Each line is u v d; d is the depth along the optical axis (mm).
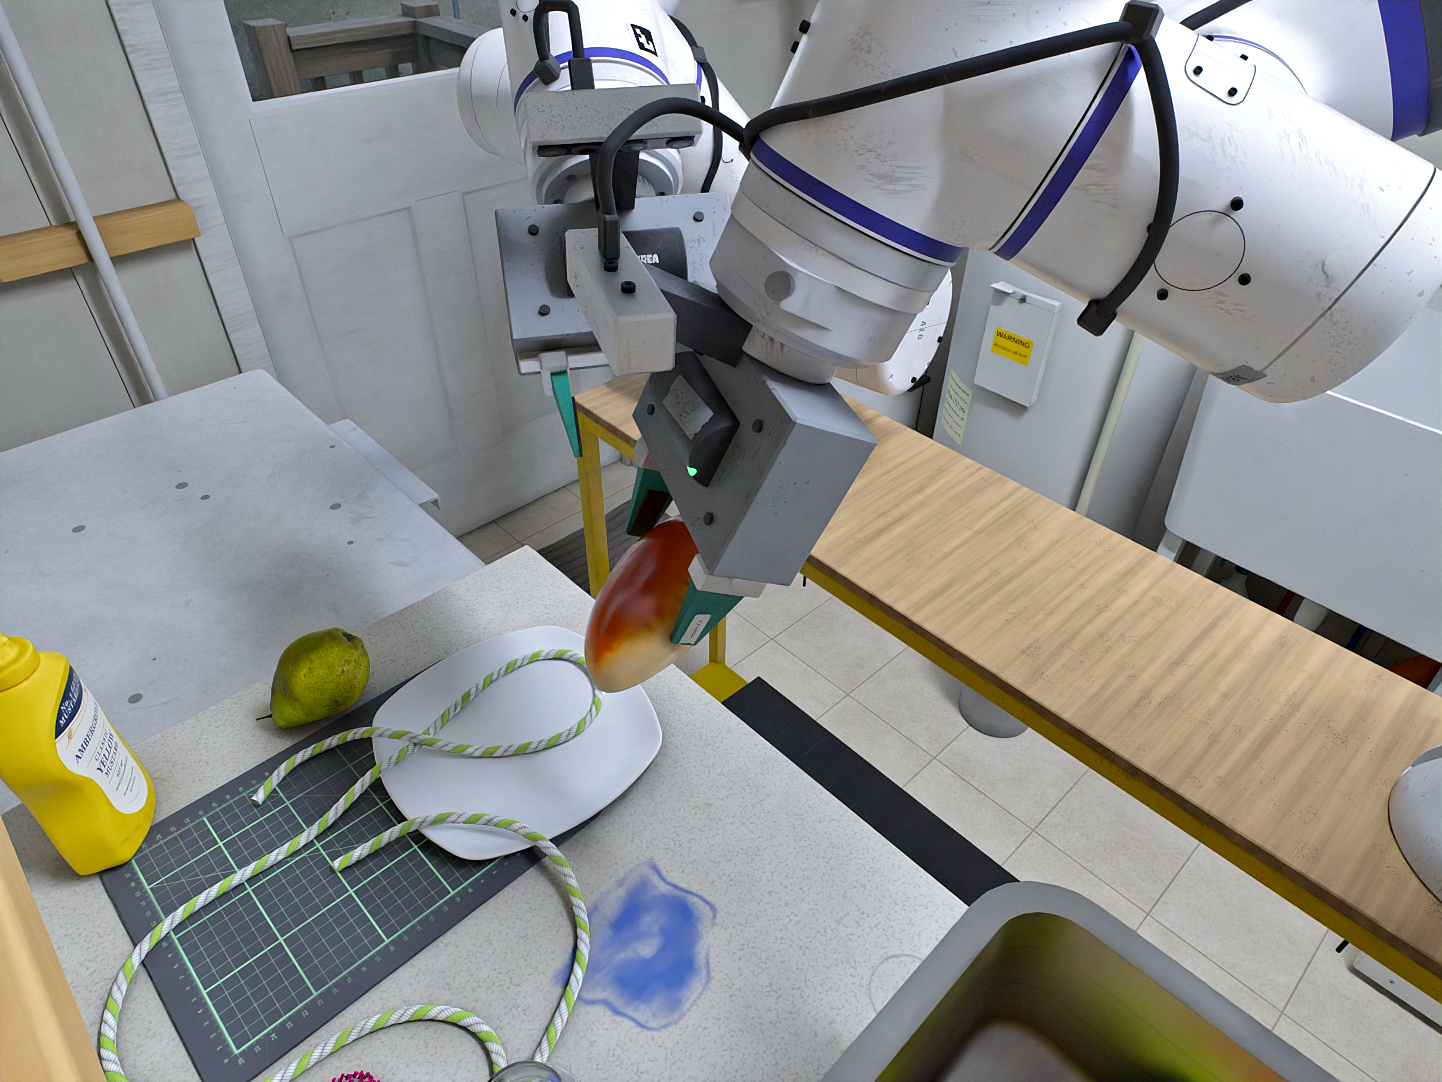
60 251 1349
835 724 1905
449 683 771
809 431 375
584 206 529
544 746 717
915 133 332
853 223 350
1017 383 1702
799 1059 558
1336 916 709
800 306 366
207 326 1586
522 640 805
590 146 466
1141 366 1634
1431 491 1245
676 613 467
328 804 688
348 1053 557
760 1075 551
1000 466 1835
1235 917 1591
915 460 1146
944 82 313
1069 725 828
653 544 486
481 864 652
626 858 661
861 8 326
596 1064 554
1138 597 956
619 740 730
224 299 1574
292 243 1718
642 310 347
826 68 339
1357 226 316
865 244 354
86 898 631
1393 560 1326
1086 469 1774
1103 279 352
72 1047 141
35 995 143
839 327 375
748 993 588
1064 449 1752
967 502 1080
